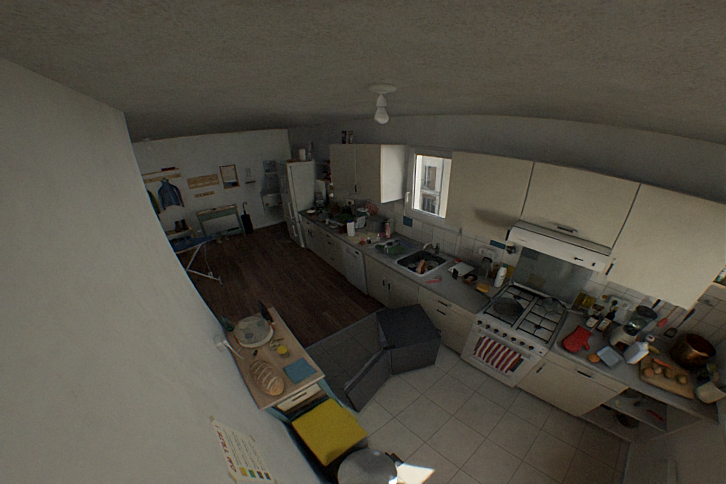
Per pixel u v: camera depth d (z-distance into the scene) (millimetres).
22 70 154
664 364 966
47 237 197
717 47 165
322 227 3026
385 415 1461
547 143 1446
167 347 453
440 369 1929
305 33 313
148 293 506
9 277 123
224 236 4130
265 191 4615
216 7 185
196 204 3638
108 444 135
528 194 1375
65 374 142
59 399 118
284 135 4404
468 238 2225
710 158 797
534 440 1207
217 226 4091
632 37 218
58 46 148
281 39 324
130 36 189
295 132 4160
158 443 205
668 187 934
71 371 152
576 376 1218
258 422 706
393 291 2405
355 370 1872
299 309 2591
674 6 131
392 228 2902
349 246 2660
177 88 503
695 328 1016
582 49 304
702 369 888
